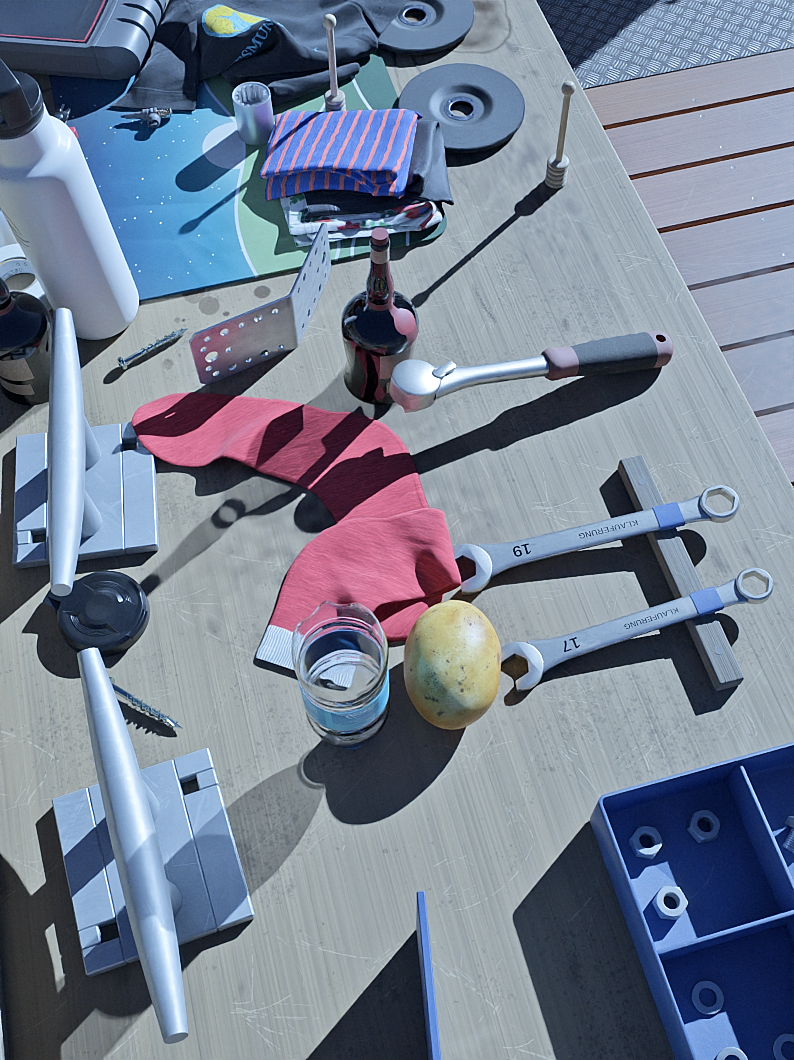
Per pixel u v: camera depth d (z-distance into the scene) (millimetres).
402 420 940
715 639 822
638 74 2348
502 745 799
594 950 730
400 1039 705
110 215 1055
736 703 813
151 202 1063
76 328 968
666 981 678
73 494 820
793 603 852
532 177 1079
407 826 771
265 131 1090
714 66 2363
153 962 654
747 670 825
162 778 779
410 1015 711
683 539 880
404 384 879
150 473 904
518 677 824
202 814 766
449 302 1003
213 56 1127
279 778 789
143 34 1137
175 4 1169
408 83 1133
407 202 1041
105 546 871
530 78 1150
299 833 769
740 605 851
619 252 1030
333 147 1054
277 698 818
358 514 891
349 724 710
